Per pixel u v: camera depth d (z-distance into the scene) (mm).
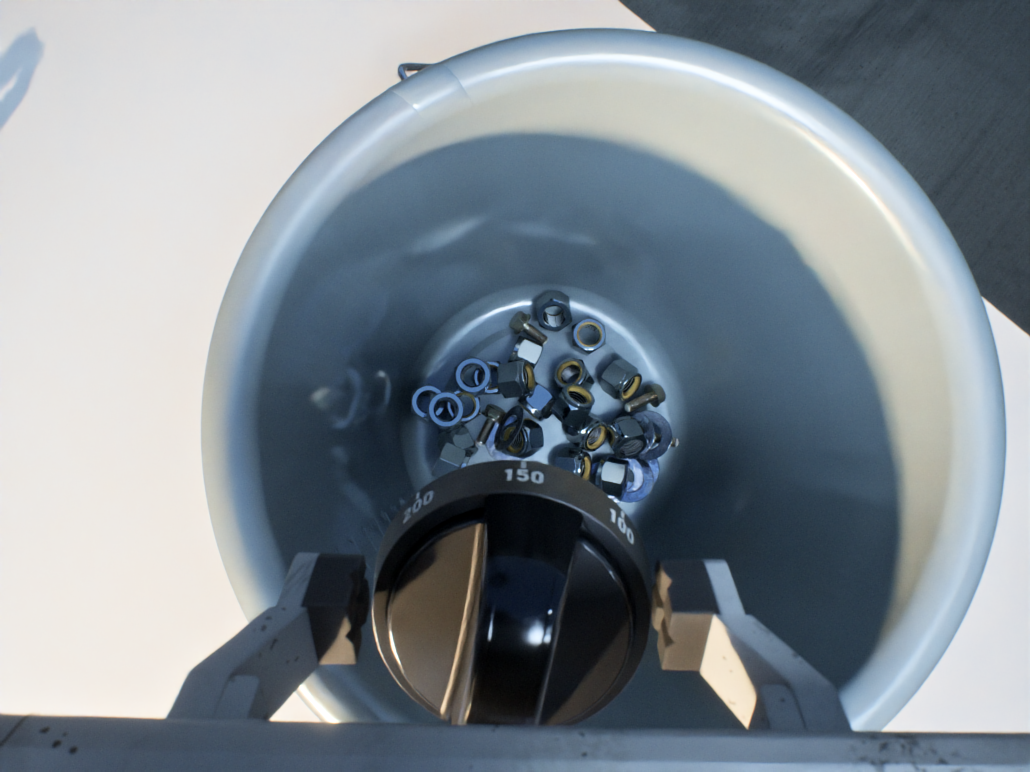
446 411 505
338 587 145
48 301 503
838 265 292
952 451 253
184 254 509
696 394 481
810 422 346
